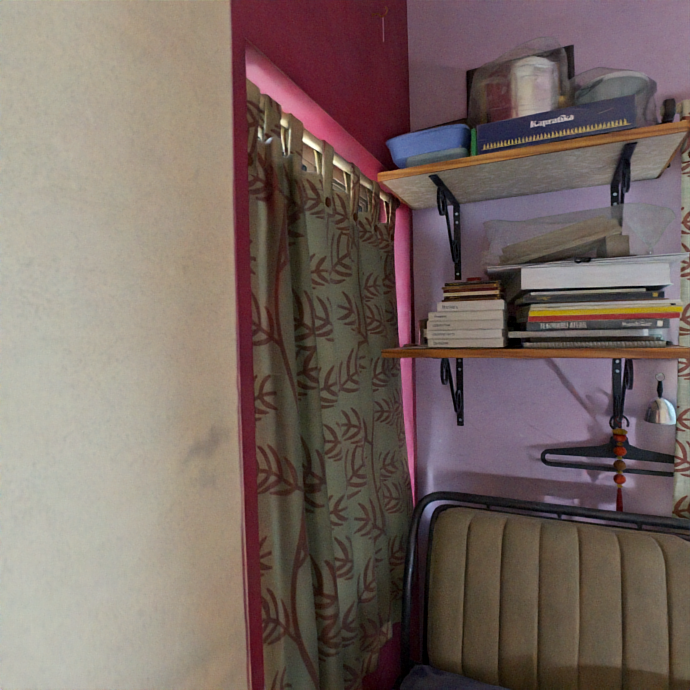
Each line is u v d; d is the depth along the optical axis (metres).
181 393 0.508
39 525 0.362
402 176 1.169
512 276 1.173
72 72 0.390
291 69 0.814
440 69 1.449
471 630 1.065
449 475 1.483
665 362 1.213
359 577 1.057
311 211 0.941
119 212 0.436
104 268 0.421
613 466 1.275
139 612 0.450
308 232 0.940
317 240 0.941
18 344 0.350
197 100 0.533
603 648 0.949
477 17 1.392
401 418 1.450
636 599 0.944
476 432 1.441
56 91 0.377
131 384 0.447
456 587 1.097
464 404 1.454
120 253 0.437
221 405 0.569
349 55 1.051
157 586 0.471
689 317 1.121
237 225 0.671
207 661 0.537
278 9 0.775
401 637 1.158
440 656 1.085
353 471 1.068
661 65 1.189
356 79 1.088
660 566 0.951
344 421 1.059
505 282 1.256
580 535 1.043
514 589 1.048
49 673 0.365
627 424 1.226
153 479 0.470
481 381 1.429
